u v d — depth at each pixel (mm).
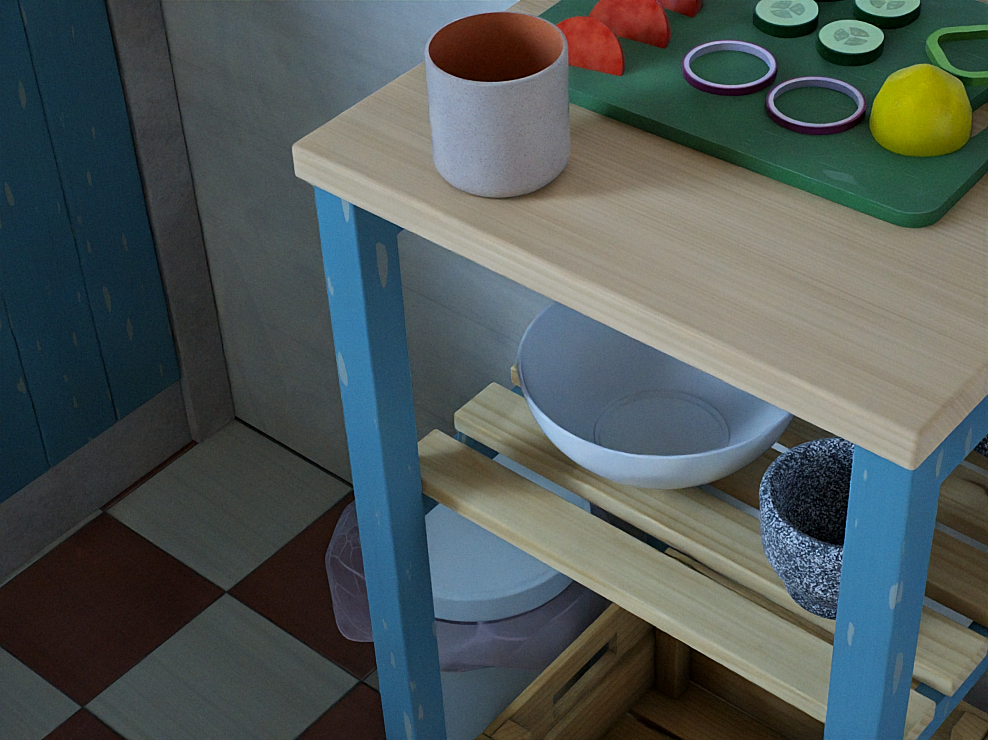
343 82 1754
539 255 1027
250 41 1818
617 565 1245
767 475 1191
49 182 1866
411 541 1336
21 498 2027
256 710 1899
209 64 1886
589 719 1650
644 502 1289
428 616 1397
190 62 1907
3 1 1733
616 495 1296
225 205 2008
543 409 1304
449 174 1066
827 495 1230
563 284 1020
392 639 1395
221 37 1847
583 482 1307
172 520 2114
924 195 1034
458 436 1374
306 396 2109
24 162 1830
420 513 1330
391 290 1196
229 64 1862
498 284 1760
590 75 1145
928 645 1180
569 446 1236
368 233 1153
